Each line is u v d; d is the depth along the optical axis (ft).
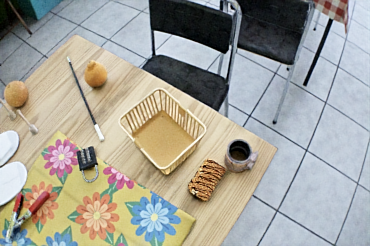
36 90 2.628
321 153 4.740
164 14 3.309
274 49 4.076
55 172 2.137
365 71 5.759
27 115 2.469
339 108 5.229
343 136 4.886
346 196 4.259
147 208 1.968
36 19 7.378
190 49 6.205
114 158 2.199
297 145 4.860
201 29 3.222
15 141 2.290
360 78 5.643
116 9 7.219
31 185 2.078
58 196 2.029
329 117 5.129
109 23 6.900
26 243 1.815
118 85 2.582
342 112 5.174
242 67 5.868
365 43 6.306
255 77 5.713
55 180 2.100
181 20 3.271
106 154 2.220
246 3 3.500
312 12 3.007
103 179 2.097
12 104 2.381
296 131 5.010
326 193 4.336
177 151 2.195
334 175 4.492
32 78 2.725
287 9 3.234
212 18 3.018
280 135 4.987
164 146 2.222
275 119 5.007
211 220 1.914
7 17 6.901
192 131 2.294
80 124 2.381
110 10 7.219
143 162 2.172
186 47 6.244
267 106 5.328
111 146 2.256
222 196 2.002
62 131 2.353
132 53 6.237
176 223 1.874
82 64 2.763
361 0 7.521
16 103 2.392
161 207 1.957
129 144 2.259
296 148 4.830
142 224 1.904
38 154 2.242
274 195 4.414
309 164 4.649
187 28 3.321
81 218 1.936
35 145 2.290
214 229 1.878
